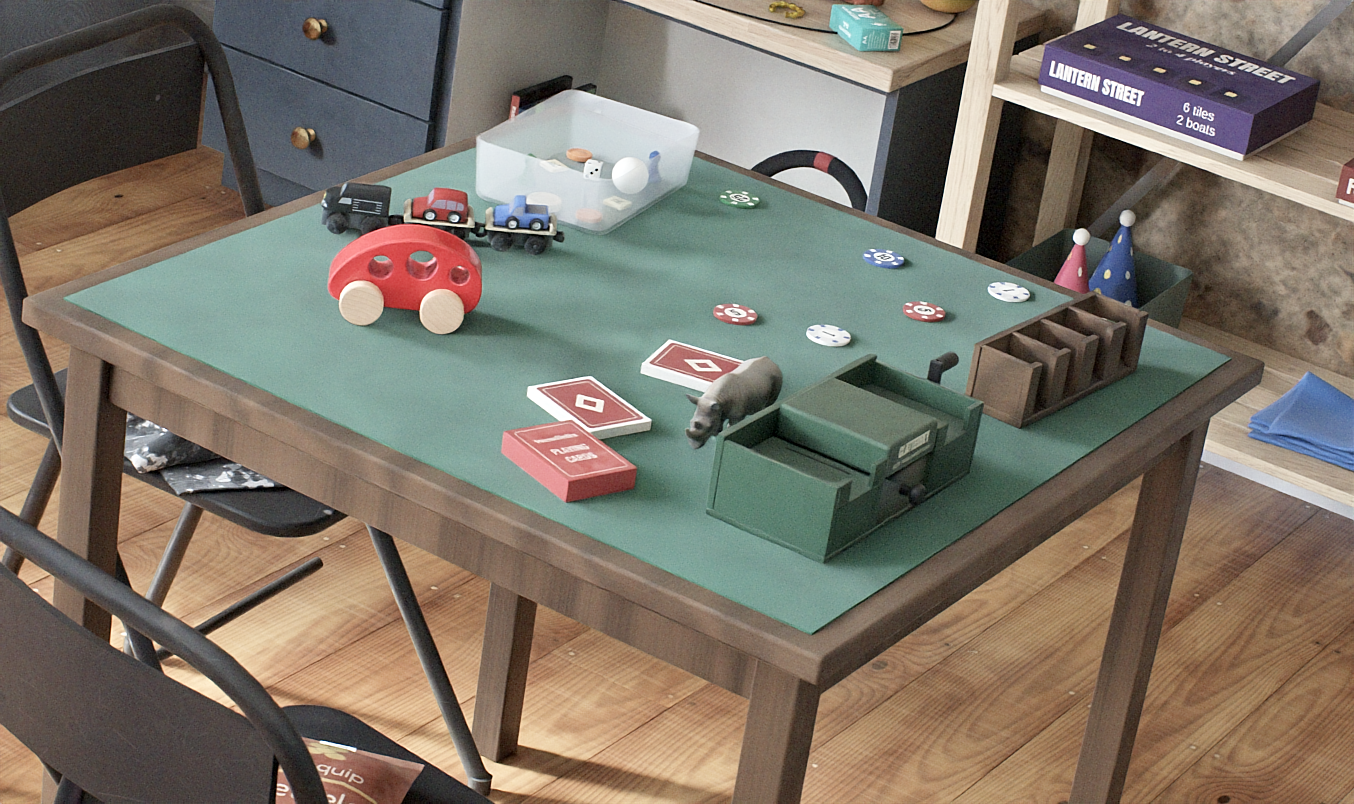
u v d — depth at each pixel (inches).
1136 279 175.48
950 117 171.45
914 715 148.23
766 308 114.29
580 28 190.43
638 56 192.08
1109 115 162.06
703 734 143.89
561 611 98.57
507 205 115.19
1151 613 119.12
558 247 116.61
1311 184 157.13
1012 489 103.62
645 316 112.05
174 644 83.62
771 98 187.68
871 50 165.69
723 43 188.53
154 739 85.64
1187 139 160.09
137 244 184.63
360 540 155.85
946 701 149.87
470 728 141.34
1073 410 110.09
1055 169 177.42
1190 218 177.48
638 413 103.88
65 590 110.21
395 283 107.80
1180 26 174.77
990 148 166.17
